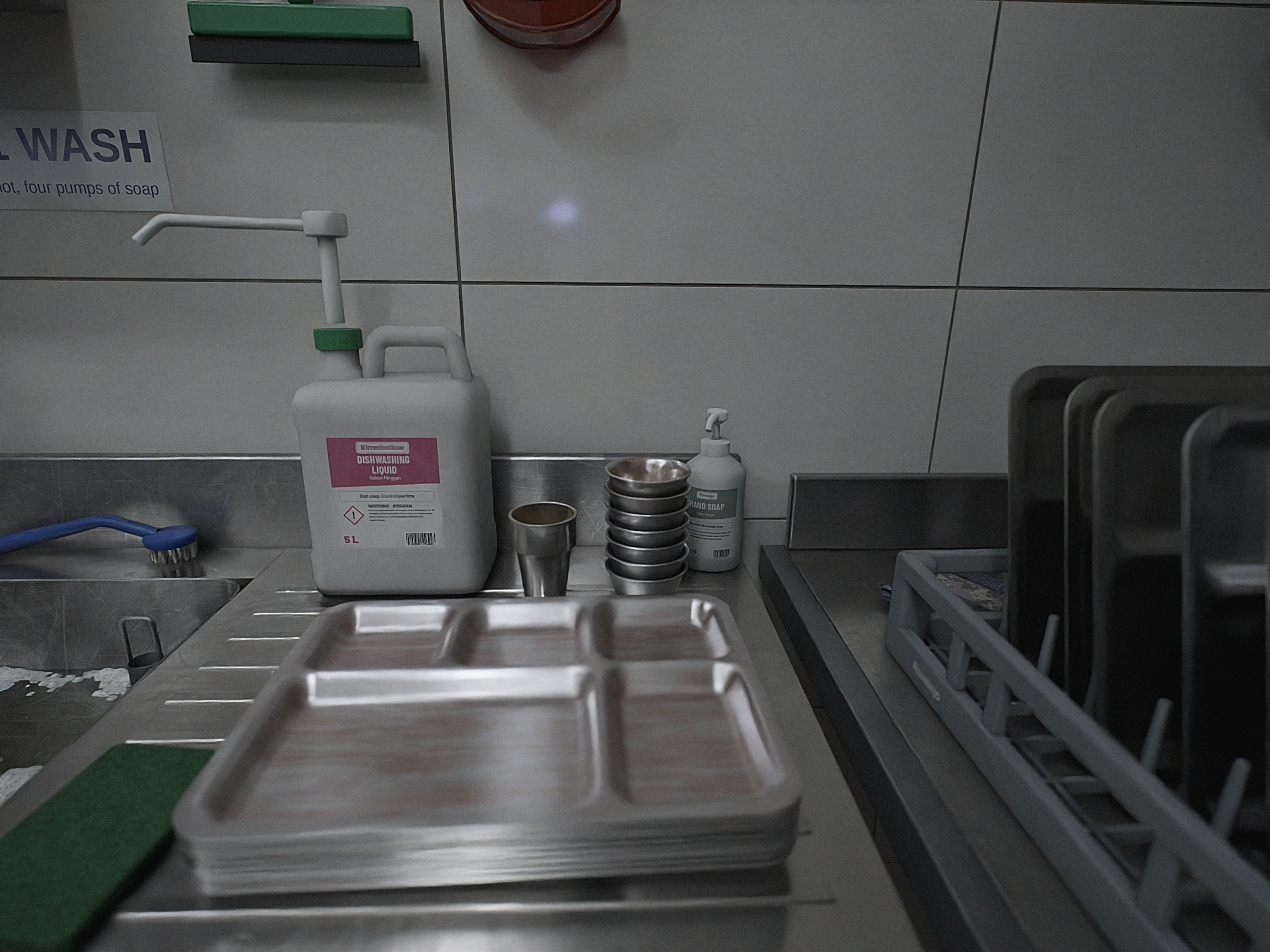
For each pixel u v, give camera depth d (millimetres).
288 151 764
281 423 859
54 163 758
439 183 780
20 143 751
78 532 831
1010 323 855
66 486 848
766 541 935
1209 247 835
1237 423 416
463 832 377
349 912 390
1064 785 475
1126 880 377
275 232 790
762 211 803
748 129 775
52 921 369
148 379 836
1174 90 779
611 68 751
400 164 773
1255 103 787
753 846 396
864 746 545
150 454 849
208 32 691
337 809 411
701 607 627
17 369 826
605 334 840
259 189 775
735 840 394
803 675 1004
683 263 818
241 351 830
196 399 845
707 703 514
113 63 731
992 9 747
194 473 849
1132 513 488
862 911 396
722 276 824
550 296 823
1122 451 487
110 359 827
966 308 847
